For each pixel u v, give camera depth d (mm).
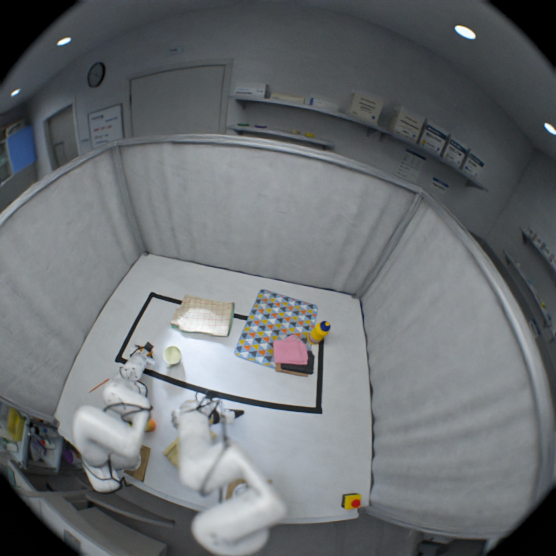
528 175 834
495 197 1226
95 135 1174
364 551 487
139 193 928
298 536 664
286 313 1149
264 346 989
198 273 1237
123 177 834
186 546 432
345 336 1108
